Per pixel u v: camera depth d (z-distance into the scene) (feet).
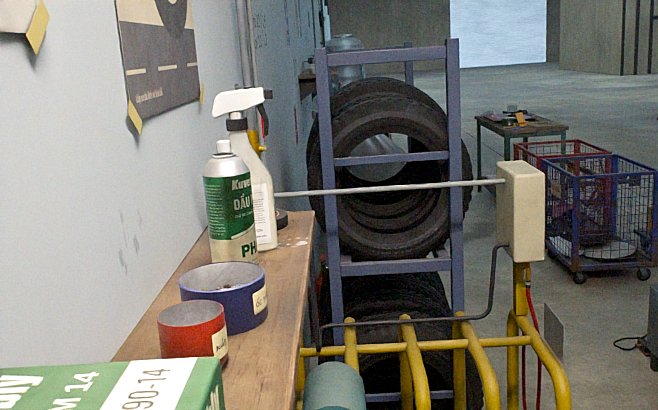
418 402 5.446
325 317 9.453
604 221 16.955
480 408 7.899
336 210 7.086
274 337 2.332
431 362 7.802
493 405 5.398
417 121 7.082
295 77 12.952
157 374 1.283
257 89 3.204
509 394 7.143
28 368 1.348
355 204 8.442
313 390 4.366
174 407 1.157
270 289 2.803
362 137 7.194
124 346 2.347
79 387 1.254
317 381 4.445
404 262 7.216
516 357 7.025
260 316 2.439
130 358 2.249
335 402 4.124
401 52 6.704
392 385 10.045
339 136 7.143
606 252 14.984
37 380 1.294
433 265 7.215
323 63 6.732
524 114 23.104
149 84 2.865
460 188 6.995
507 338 6.158
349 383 4.406
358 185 9.751
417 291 9.058
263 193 3.269
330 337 8.520
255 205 3.271
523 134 19.714
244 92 3.201
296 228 3.723
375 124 7.112
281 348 2.242
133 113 2.585
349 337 6.365
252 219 2.909
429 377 9.375
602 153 16.556
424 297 8.759
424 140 7.186
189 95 3.634
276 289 2.798
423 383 5.510
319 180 7.260
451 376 7.801
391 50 6.702
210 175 2.808
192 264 3.215
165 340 2.029
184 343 2.004
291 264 3.108
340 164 7.007
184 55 3.568
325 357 8.107
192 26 3.808
